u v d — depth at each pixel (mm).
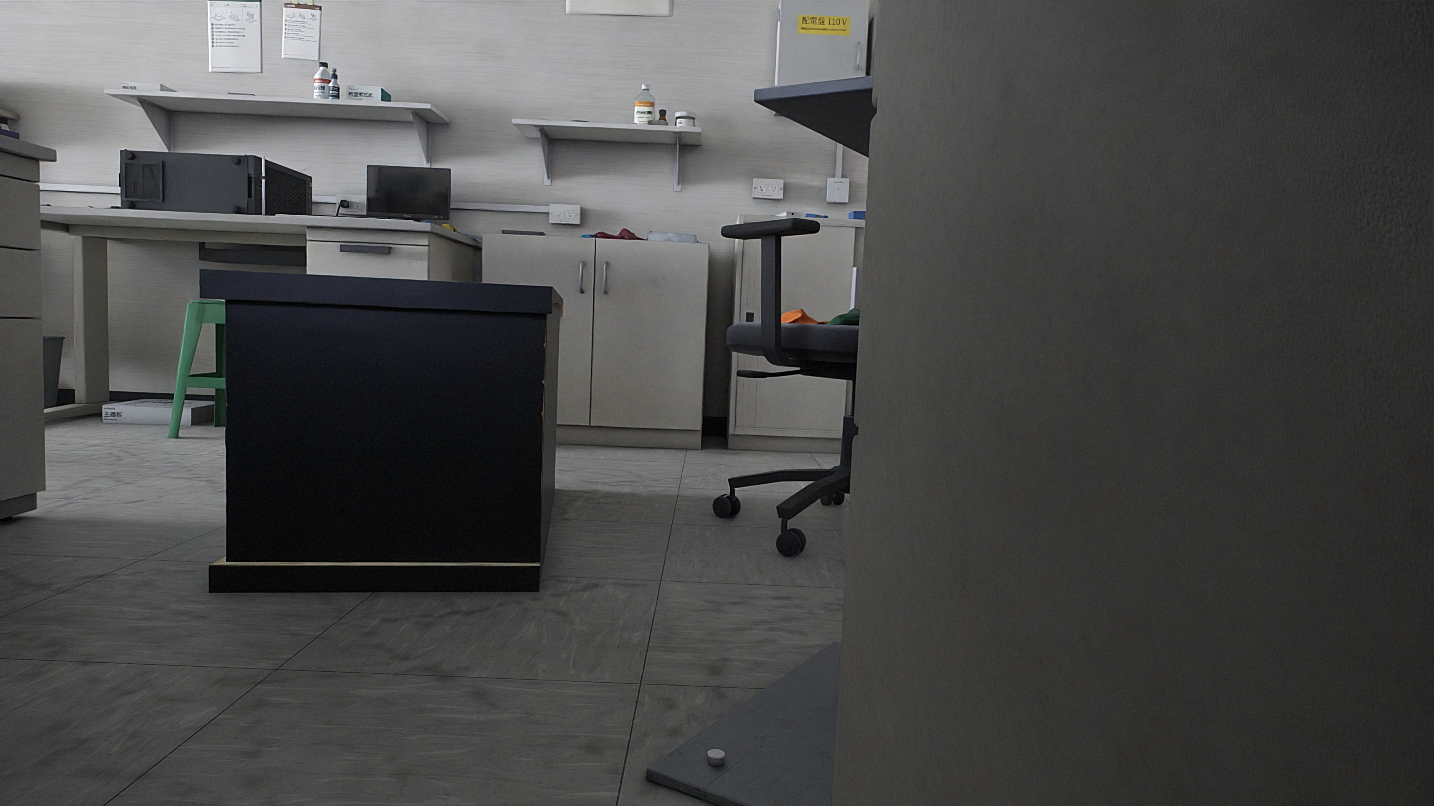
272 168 3067
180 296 3583
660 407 3182
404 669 1116
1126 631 128
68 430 3017
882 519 305
